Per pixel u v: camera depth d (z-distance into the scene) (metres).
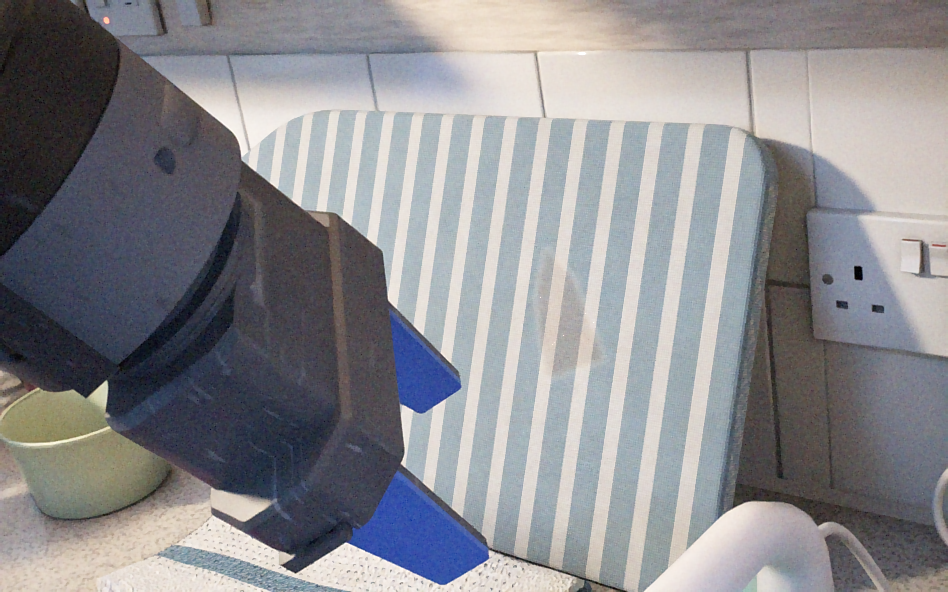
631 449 0.764
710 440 0.732
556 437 0.799
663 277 0.758
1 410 1.189
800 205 0.761
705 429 0.734
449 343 0.858
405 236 0.890
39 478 0.954
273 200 0.375
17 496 1.023
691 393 0.741
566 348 0.799
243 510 0.341
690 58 0.766
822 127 0.732
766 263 0.733
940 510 0.749
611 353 0.778
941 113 0.687
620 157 0.783
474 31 0.868
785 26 0.730
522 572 0.765
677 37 0.775
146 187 0.300
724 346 0.730
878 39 0.701
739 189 0.731
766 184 0.722
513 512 0.816
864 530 0.795
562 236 0.806
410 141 0.893
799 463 0.839
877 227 0.726
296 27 0.970
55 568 0.910
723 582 0.538
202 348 0.322
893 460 0.794
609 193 0.786
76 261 0.294
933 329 0.731
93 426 1.055
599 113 0.822
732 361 0.726
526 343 0.818
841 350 0.785
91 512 0.965
